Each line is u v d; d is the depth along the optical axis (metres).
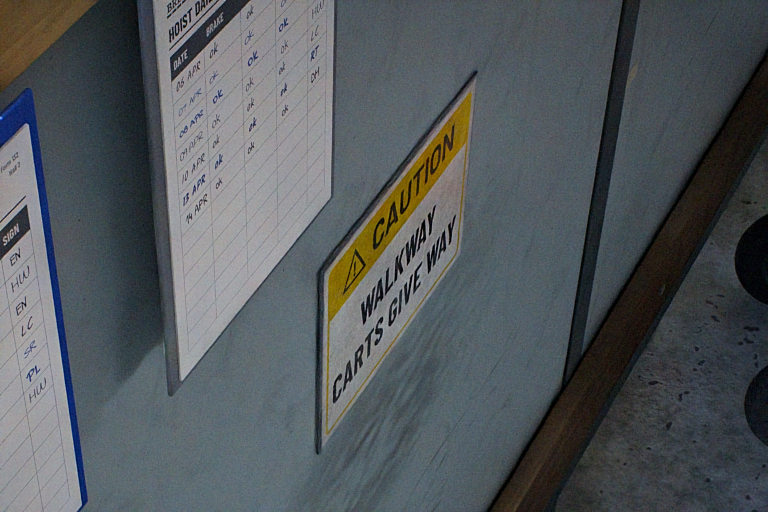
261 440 1.510
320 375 1.576
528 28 1.774
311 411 1.600
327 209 1.453
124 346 1.202
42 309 0.979
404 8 1.445
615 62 2.137
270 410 1.504
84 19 1.002
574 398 2.534
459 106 1.653
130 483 1.294
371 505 1.887
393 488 1.941
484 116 1.748
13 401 0.987
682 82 2.545
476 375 2.089
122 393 1.226
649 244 2.765
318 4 1.167
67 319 1.114
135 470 1.294
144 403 1.265
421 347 1.842
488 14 1.645
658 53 2.339
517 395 2.320
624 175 2.422
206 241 1.143
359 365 1.664
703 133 2.836
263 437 1.512
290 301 1.453
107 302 1.155
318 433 1.631
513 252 2.038
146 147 1.126
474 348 2.036
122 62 1.059
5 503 1.023
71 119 1.029
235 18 1.064
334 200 1.460
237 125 1.121
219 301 1.197
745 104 2.984
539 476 2.460
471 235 1.858
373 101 1.459
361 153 1.477
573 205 2.218
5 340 0.954
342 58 1.365
